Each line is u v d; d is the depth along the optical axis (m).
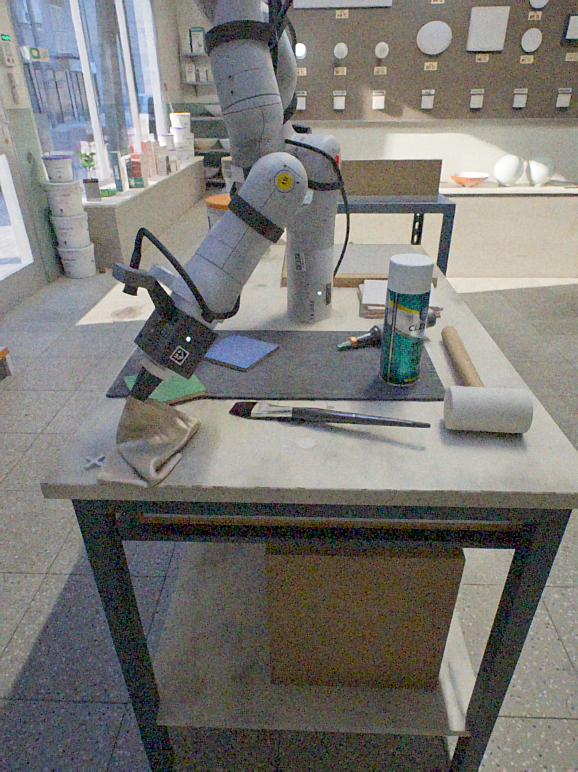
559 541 0.626
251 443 0.649
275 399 0.741
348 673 0.900
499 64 3.217
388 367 0.754
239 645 0.992
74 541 1.494
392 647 0.857
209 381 0.782
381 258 1.348
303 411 0.679
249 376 0.795
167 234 4.913
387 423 0.645
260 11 0.546
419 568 0.759
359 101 3.348
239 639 1.003
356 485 0.576
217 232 0.581
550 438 0.652
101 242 3.820
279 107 0.570
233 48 0.537
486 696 0.797
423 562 0.753
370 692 0.911
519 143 3.478
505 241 3.501
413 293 0.688
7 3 3.086
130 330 2.865
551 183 3.503
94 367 2.470
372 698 0.902
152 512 0.628
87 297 3.352
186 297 0.574
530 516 0.607
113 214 3.714
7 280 3.110
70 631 1.241
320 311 0.992
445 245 1.562
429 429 0.672
